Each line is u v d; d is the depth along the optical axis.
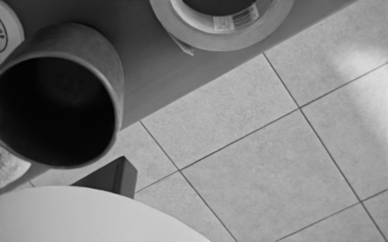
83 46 0.438
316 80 1.431
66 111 0.516
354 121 1.483
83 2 0.520
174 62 0.546
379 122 1.484
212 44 0.491
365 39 1.384
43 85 0.512
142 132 1.493
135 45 0.539
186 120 1.478
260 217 1.616
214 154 1.523
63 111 0.515
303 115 1.476
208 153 1.522
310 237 1.648
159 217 0.092
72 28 0.466
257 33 0.486
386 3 1.345
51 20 0.527
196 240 0.092
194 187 1.570
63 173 1.547
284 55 1.401
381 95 1.450
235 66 0.549
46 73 0.510
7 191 0.611
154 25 0.530
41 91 0.512
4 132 0.456
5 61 0.422
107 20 0.528
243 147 1.515
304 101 1.456
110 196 0.092
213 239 1.649
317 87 1.439
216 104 1.458
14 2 0.520
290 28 0.532
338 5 0.523
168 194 1.579
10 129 0.464
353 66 1.415
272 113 1.471
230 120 1.479
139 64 0.547
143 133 1.494
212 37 0.488
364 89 1.443
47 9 0.523
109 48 0.474
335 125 1.488
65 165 0.457
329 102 1.458
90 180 0.122
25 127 0.480
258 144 1.511
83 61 0.418
